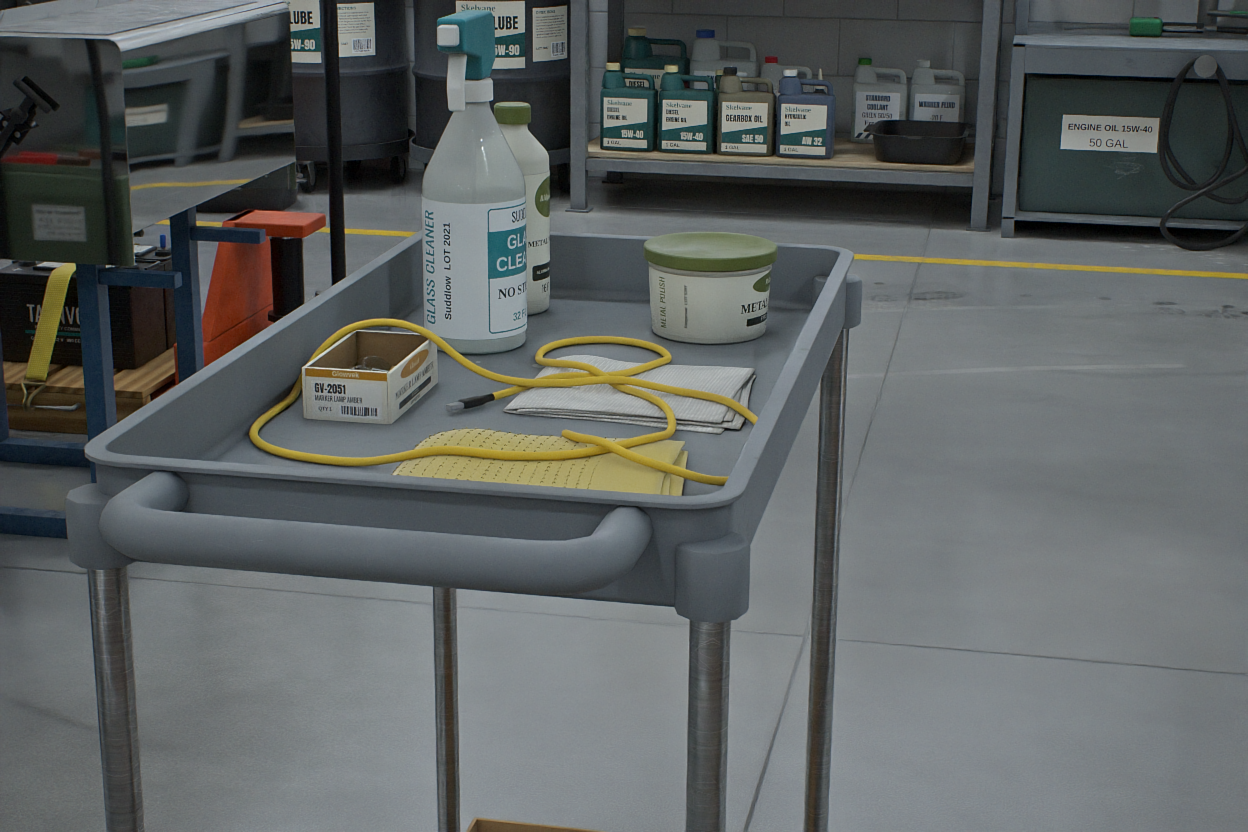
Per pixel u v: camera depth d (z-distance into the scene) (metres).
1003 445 4.293
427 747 2.872
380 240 6.327
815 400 4.615
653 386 1.559
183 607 3.373
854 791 2.752
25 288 4.418
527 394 1.554
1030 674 3.136
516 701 3.024
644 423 1.502
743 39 7.226
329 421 1.506
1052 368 4.905
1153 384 4.772
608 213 6.795
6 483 3.992
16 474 4.047
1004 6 7.009
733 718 2.973
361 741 2.888
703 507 1.157
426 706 3.004
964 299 5.609
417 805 2.702
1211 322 5.373
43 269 4.433
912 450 4.253
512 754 2.852
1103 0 6.936
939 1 7.049
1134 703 3.036
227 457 1.419
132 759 1.293
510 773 2.795
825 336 1.672
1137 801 2.731
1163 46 6.225
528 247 1.809
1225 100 6.144
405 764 2.819
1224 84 6.129
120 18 3.526
